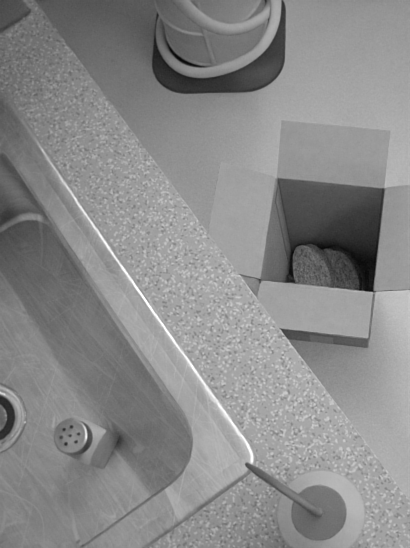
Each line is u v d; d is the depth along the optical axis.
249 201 1.336
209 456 0.744
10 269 0.979
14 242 0.988
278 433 0.751
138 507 0.734
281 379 0.764
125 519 0.730
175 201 0.813
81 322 0.959
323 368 1.695
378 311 1.725
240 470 0.739
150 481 0.909
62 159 0.828
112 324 0.958
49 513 0.901
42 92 0.850
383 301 1.730
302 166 1.360
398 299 1.731
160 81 1.871
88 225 0.804
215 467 0.741
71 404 0.934
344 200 1.429
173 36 1.763
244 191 1.335
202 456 0.744
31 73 0.857
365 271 1.731
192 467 0.742
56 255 0.982
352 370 1.693
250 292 0.786
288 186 1.398
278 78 1.876
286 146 1.353
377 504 0.732
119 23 1.928
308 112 1.851
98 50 1.909
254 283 1.746
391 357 1.699
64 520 0.899
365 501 0.733
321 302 1.294
